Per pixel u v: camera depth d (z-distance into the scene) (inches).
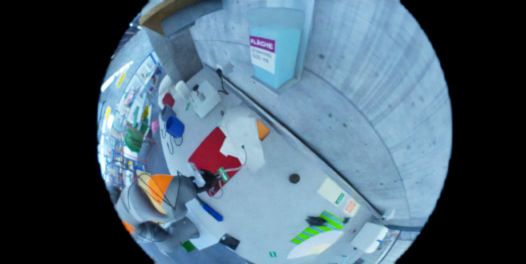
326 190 16.67
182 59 24.44
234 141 20.08
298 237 12.28
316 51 6.18
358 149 9.51
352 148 10.34
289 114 16.44
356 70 4.82
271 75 7.52
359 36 2.61
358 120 7.54
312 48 6.18
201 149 19.08
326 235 11.54
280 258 9.01
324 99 9.44
